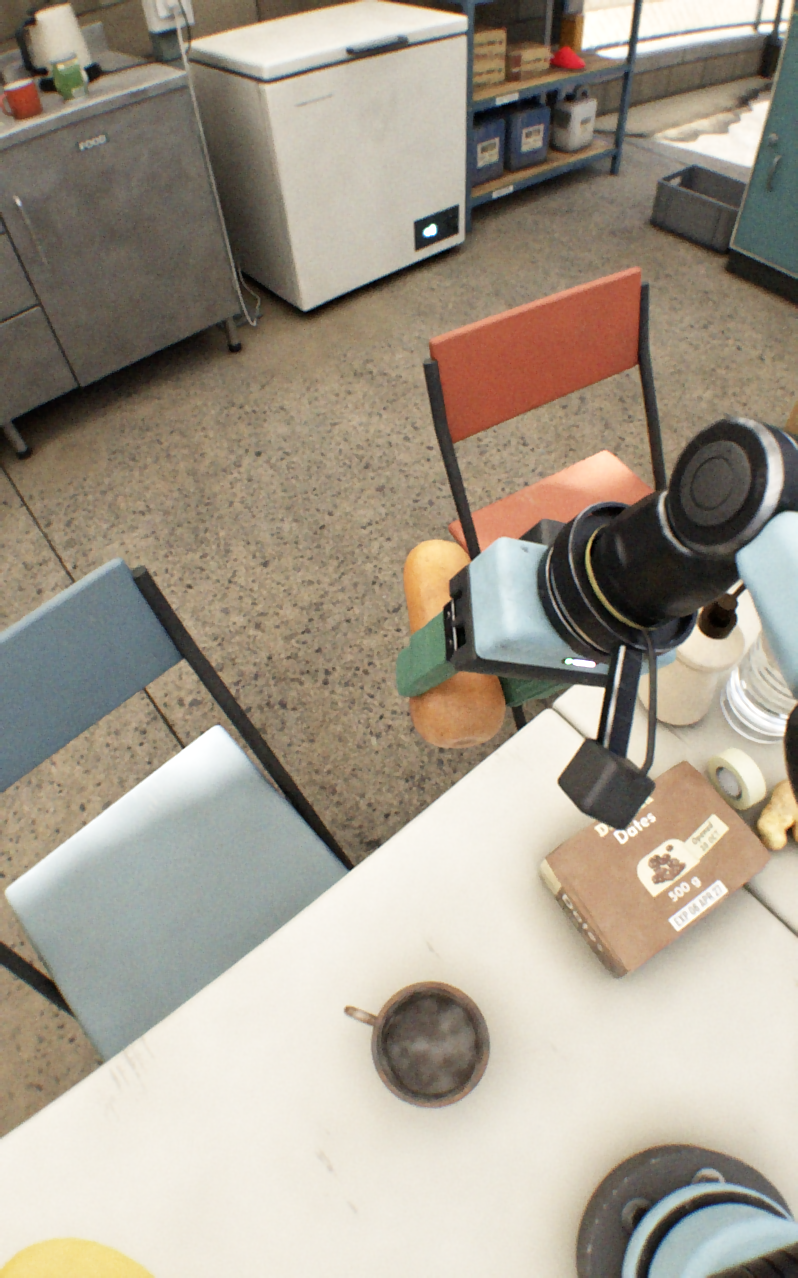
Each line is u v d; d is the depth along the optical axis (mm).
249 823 920
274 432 2102
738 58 4045
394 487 1943
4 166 1507
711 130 3558
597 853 566
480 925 581
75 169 1623
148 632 790
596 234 2788
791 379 2180
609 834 575
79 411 2215
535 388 1072
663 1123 485
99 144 1619
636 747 670
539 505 1242
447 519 1863
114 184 1713
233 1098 508
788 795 598
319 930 583
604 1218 416
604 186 3082
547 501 1247
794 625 188
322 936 580
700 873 552
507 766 664
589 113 2901
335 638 1650
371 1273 435
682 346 2295
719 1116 485
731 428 212
